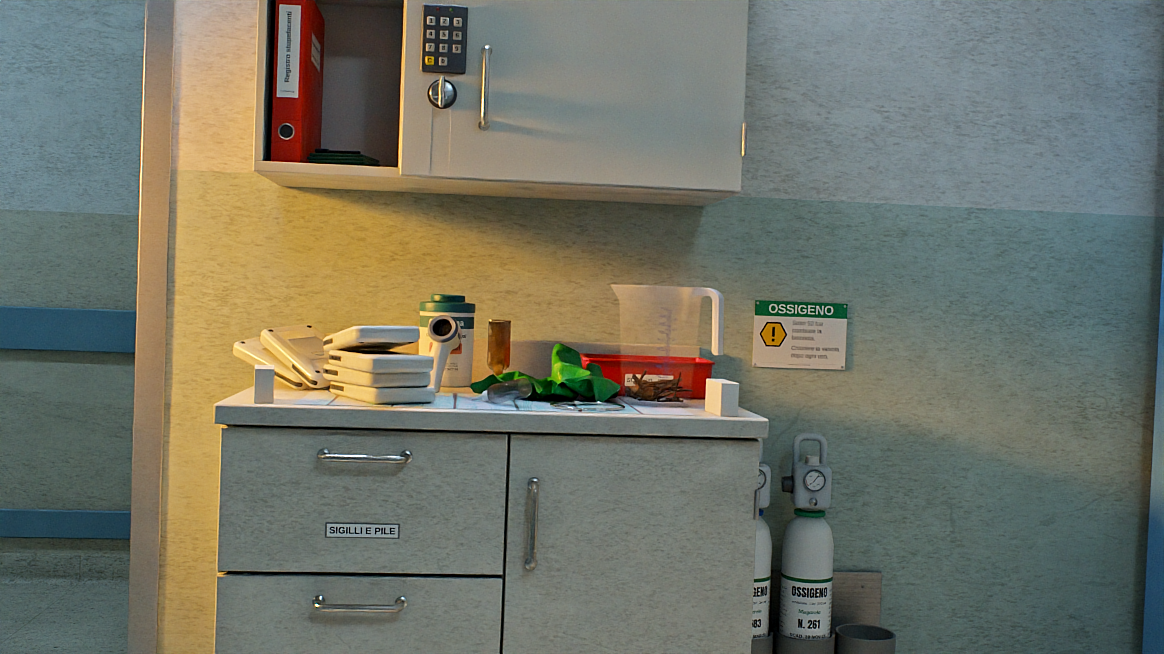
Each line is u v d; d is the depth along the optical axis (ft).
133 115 13.521
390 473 6.069
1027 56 8.262
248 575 6.018
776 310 8.118
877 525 8.255
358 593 6.072
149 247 7.664
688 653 6.262
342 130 7.746
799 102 8.104
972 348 8.287
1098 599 8.443
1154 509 8.181
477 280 7.913
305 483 6.026
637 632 6.230
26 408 13.499
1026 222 8.299
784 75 8.087
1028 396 8.341
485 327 7.929
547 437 6.148
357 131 7.756
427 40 6.718
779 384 8.151
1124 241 8.379
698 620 6.262
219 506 5.986
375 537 6.068
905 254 8.215
